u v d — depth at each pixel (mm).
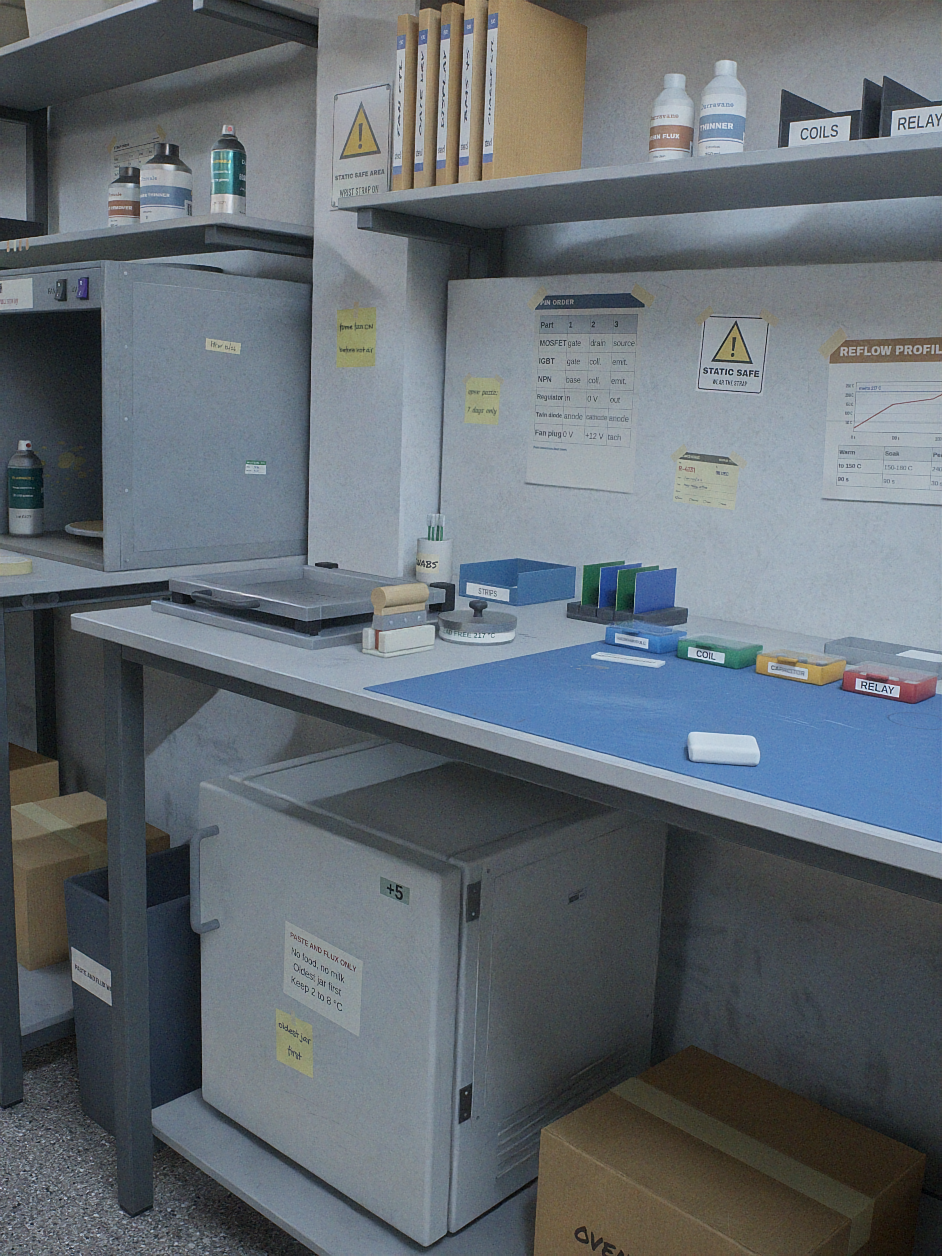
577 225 1972
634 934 1755
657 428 1822
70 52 2398
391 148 2023
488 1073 1541
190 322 2050
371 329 2099
